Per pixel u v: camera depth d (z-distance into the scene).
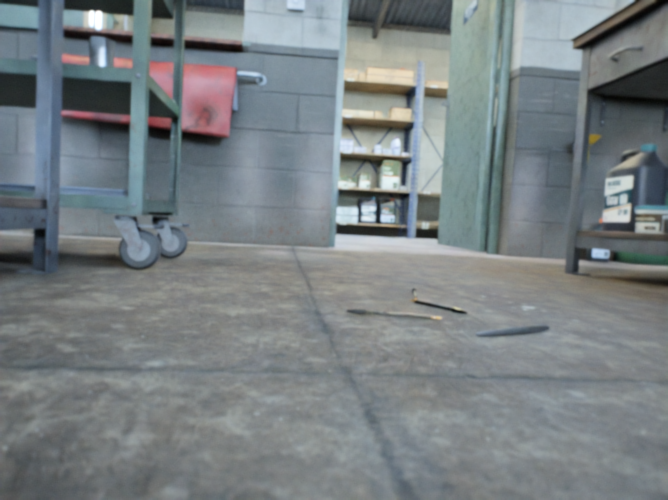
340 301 0.944
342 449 0.330
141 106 1.225
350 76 5.509
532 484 0.298
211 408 0.388
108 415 0.365
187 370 0.479
